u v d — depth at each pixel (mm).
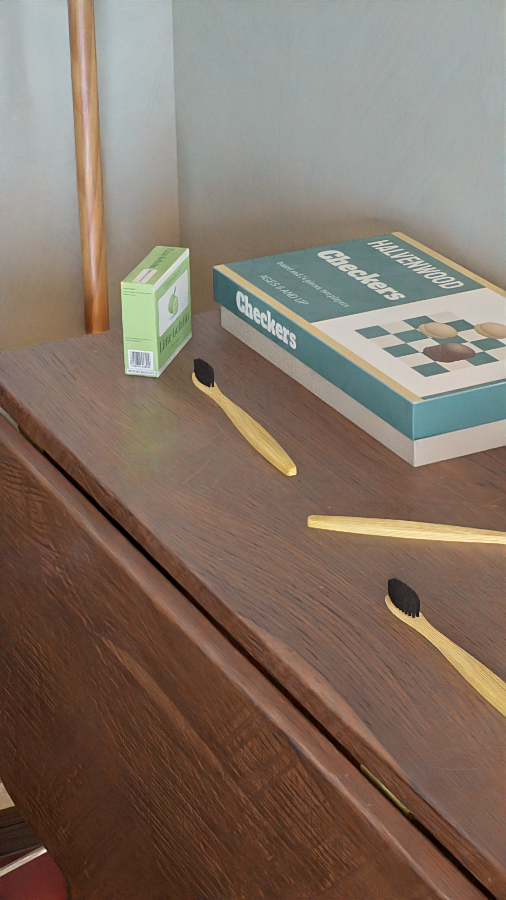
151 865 1400
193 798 1303
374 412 1436
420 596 1250
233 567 1287
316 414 1492
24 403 1519
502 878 1005
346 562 1290
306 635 1211
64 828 1561
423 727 1120
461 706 1139
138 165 2178
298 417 1488
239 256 2105
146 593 1305
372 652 1192
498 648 1193
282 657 1191
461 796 1062
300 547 1309
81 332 2219
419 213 1767
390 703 1143
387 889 1075
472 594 1251
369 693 1152
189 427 1476
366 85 1803
